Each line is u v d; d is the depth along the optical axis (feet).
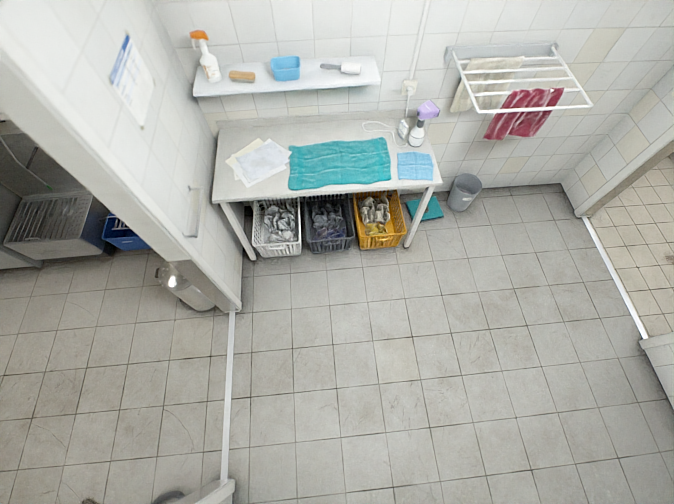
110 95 3.464
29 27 2.476
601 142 8.233
